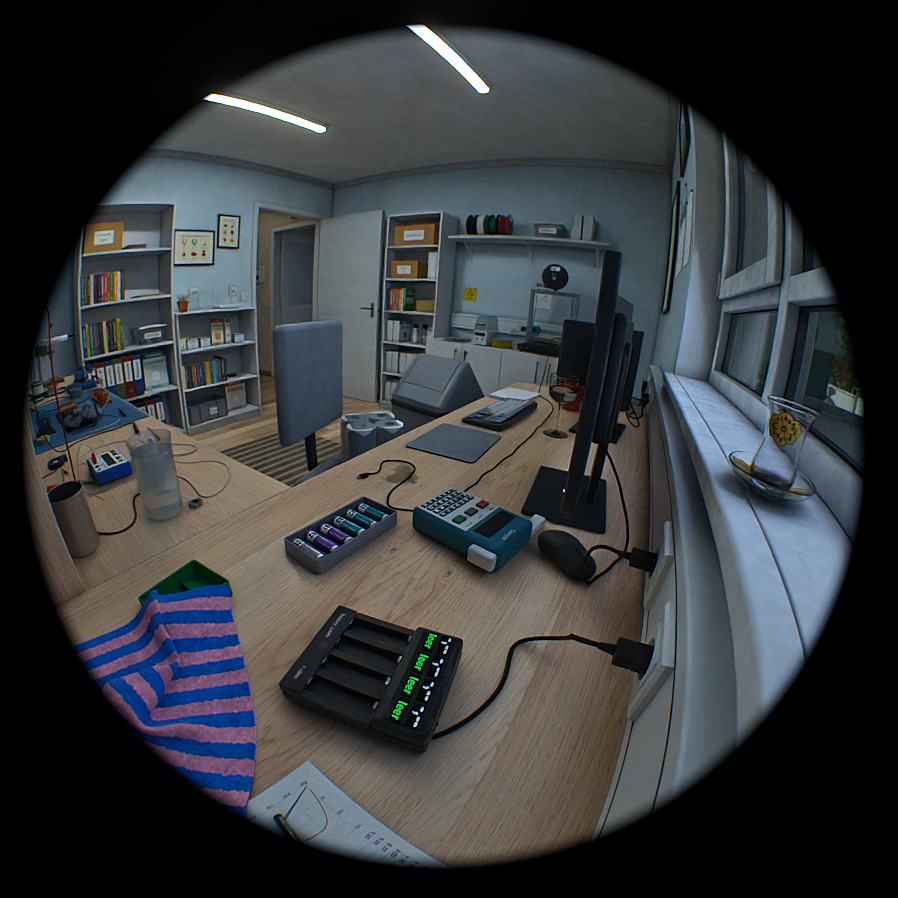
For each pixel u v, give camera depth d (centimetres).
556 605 46.6
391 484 75.8
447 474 82.0
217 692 29.2
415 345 346.9
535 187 275.1
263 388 445.4
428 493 73.4
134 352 238.2
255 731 26.4
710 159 84.8
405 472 81.4
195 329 283.8
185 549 49.3
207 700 28.0
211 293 288.6
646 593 39.4
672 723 17.2
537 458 94.2
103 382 201.9
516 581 51.0
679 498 42.9
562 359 152.5
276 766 23.7
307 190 339.5
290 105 171.5
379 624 38.6
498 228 289.5
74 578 34.1
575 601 47.3
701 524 37.0
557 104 165.3
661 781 13.6
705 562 30.4
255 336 315.6
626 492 79.1
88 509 42.9
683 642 22.6
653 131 166.9
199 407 284.1
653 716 21.2
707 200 91.7
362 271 364.3
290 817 18.8
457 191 307.8
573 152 235.3
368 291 368.2
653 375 151.9
